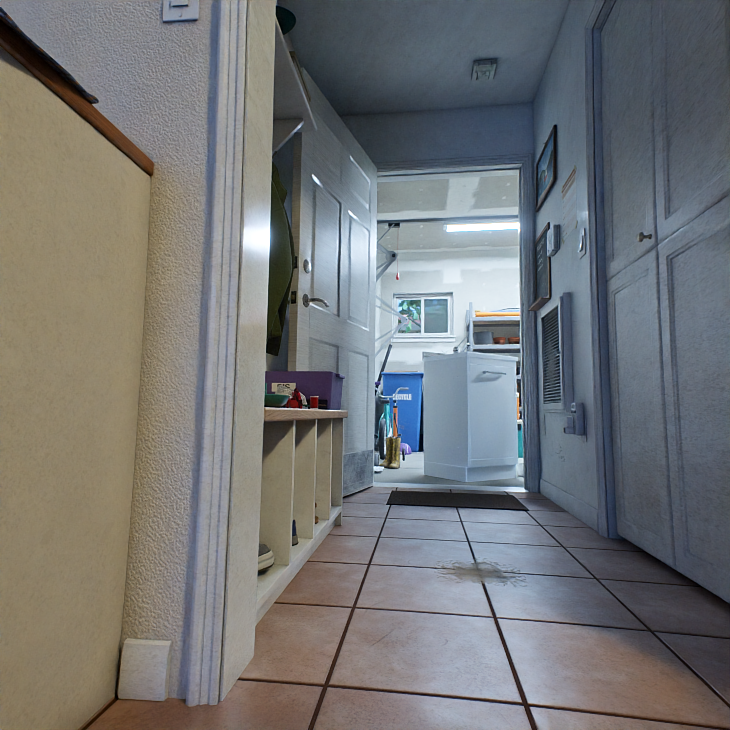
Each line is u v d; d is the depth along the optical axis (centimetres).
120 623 79.5
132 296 81.9
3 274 57.6
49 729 65.5
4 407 57.6
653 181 152.8
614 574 140.6
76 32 92.8
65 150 67.4
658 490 150.4
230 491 80.1
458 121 315.3
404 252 642.5
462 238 589.6
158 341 84.4
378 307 613.6
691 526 132.7
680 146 138.9
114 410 77.3
